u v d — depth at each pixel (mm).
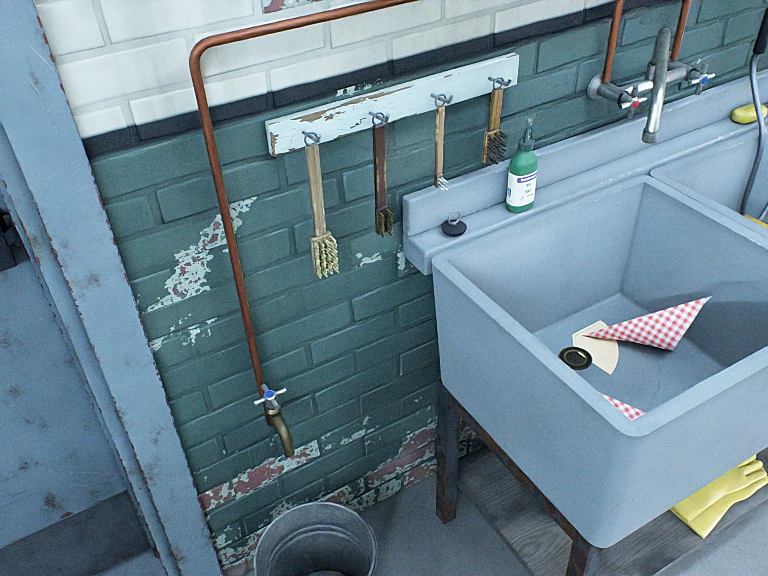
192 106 1116
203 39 1047
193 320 1336
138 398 1341
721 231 1500
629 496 1198
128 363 1287
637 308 1761
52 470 1607
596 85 1542
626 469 1132
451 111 1393
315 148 1209
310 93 1211
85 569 1825
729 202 1861
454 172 1483
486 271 1507
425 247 1443
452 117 1403
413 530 1932
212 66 1100
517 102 1468
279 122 1186
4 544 1649
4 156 1016
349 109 1243
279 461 1682
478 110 1428
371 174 1370
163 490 1504
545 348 1223
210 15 1061
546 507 1405
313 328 1509
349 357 1617
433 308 1678
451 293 1398
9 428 1493
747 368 1173
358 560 1749
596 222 1618
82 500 1699
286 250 1363
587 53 1499
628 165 1670
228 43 1094
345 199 1371
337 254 1435
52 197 1061
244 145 1200
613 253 1710
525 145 1442
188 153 1155
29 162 1019
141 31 1023
